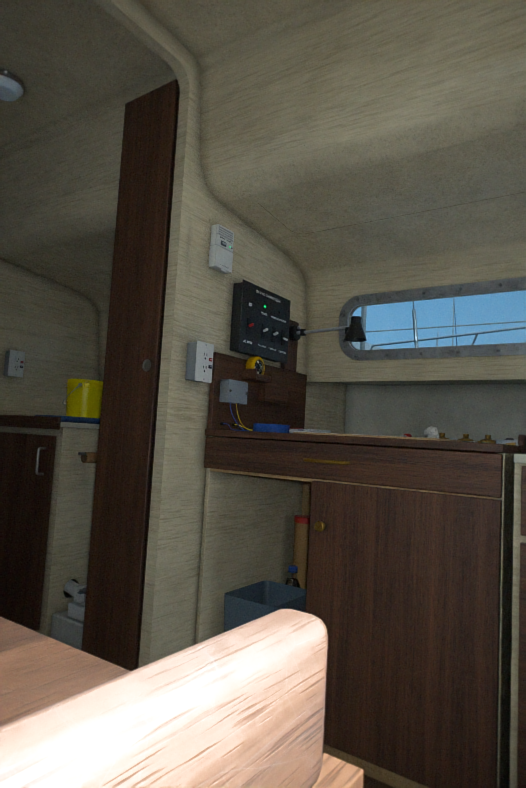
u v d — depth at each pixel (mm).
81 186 2035
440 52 1286
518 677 1144
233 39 1603
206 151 1692
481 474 1245
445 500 1284
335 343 2174
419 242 1879
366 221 1794
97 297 2887
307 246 2025
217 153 1670
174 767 90
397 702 1301
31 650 204
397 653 1312
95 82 1846
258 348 1882
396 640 1317
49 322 2740
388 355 2043
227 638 117
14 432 2295
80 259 2420
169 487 1597
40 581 2075
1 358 2536
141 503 1608
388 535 1353
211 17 1532
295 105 1511
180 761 91
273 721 114
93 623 1681
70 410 2488
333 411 2447
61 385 2797
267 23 1535
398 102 1351
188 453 1664
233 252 1847
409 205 1667
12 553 2194
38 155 2191
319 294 2214
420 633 1287
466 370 1890
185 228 1653
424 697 1268
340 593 1409
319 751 131
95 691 90
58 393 2782
